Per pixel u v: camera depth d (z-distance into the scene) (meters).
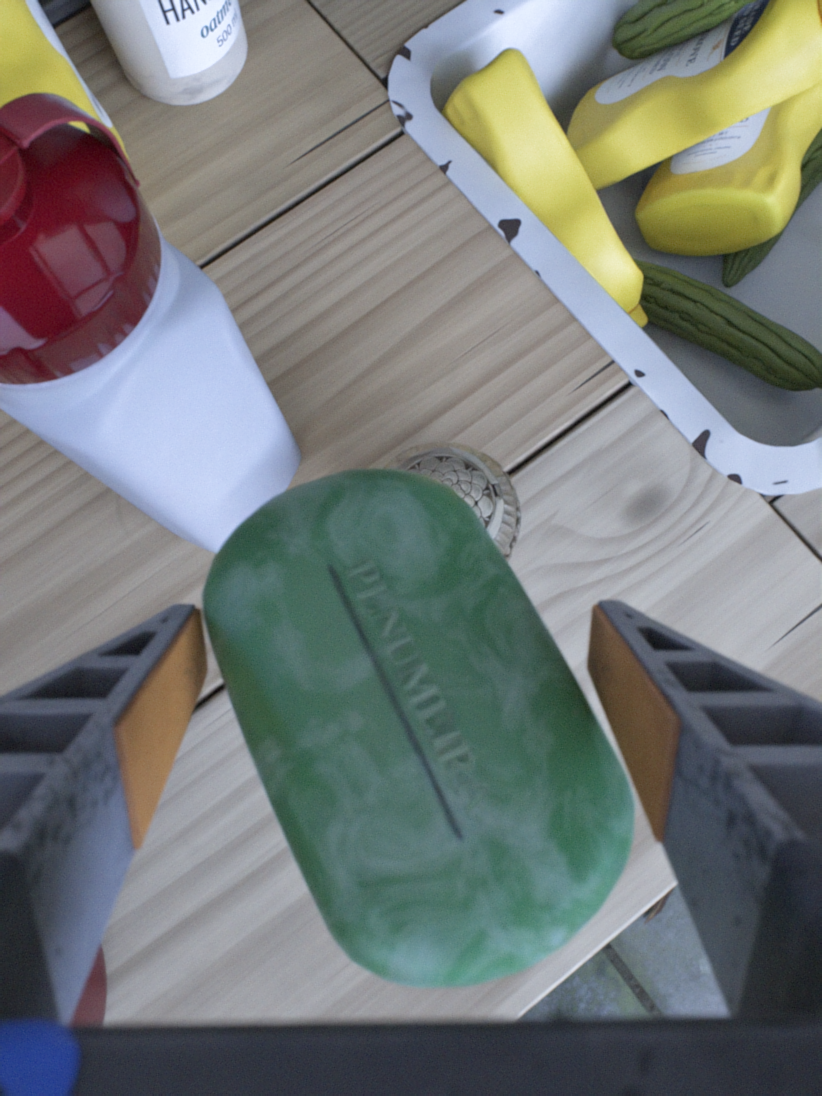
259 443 0.312
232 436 0.285
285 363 0.390
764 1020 0.052
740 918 0.078
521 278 0.396
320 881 0.109
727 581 0.356
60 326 0.188
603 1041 0.050
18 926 0.070
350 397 0.384
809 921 0.065
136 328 0.208
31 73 0.325
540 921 0.106
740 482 0.365
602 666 0.126
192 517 0.307
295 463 0.368
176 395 0.234
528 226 0.401
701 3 0.418
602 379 0.382
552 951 0.109
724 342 0.488
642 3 0.464
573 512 0.367
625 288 0.435
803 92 0.468
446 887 0.105
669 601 0.355
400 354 0.389
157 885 0.335
